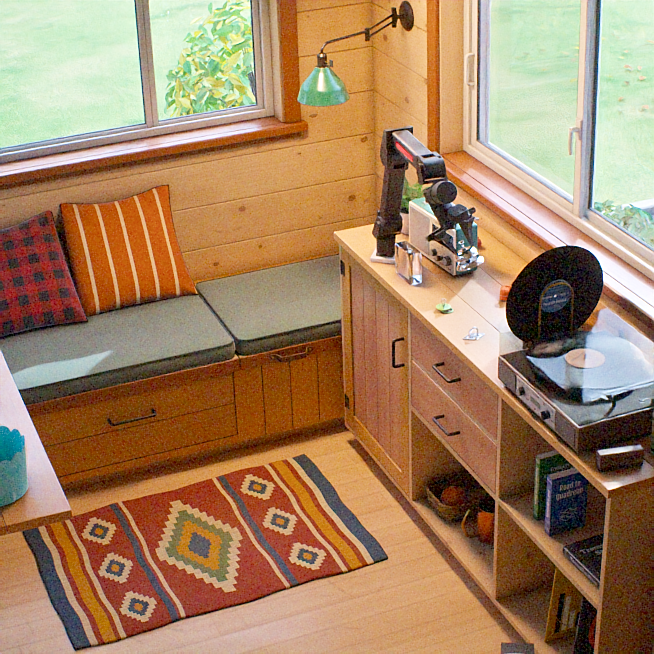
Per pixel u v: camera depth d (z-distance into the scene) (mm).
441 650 3978
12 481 3348
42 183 4858
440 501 4470
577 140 4119
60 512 3335
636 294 3807
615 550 3362
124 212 4932
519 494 3883
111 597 4229
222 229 5205
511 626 4059
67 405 4527
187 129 5076
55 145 4910
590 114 4075
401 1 4813
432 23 4583
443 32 4588
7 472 3326
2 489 3337
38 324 4754
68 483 4744
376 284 4389
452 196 3870
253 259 5308
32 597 4243
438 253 4318
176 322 4808
